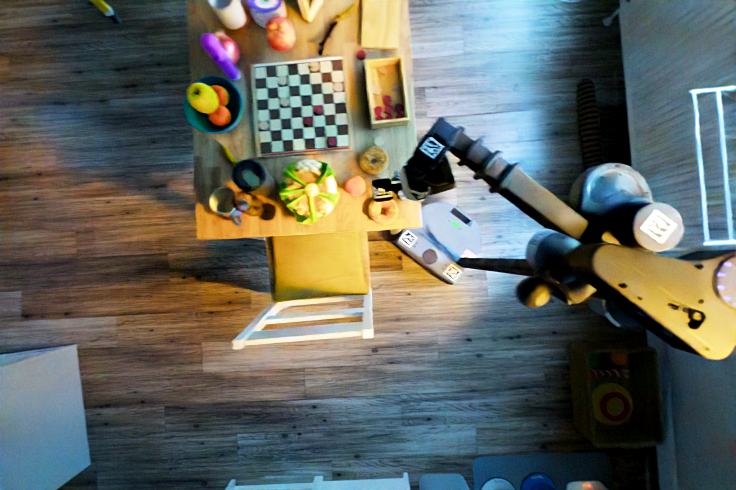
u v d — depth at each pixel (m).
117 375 1.837
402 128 1.094
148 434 1.824
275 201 1.097
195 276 1.843
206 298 1.838
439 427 1.789
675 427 1.656
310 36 1.110
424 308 1.809
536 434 1.776
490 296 1.803
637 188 0.652
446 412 1.790
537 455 1.762
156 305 1.843
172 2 1.891
